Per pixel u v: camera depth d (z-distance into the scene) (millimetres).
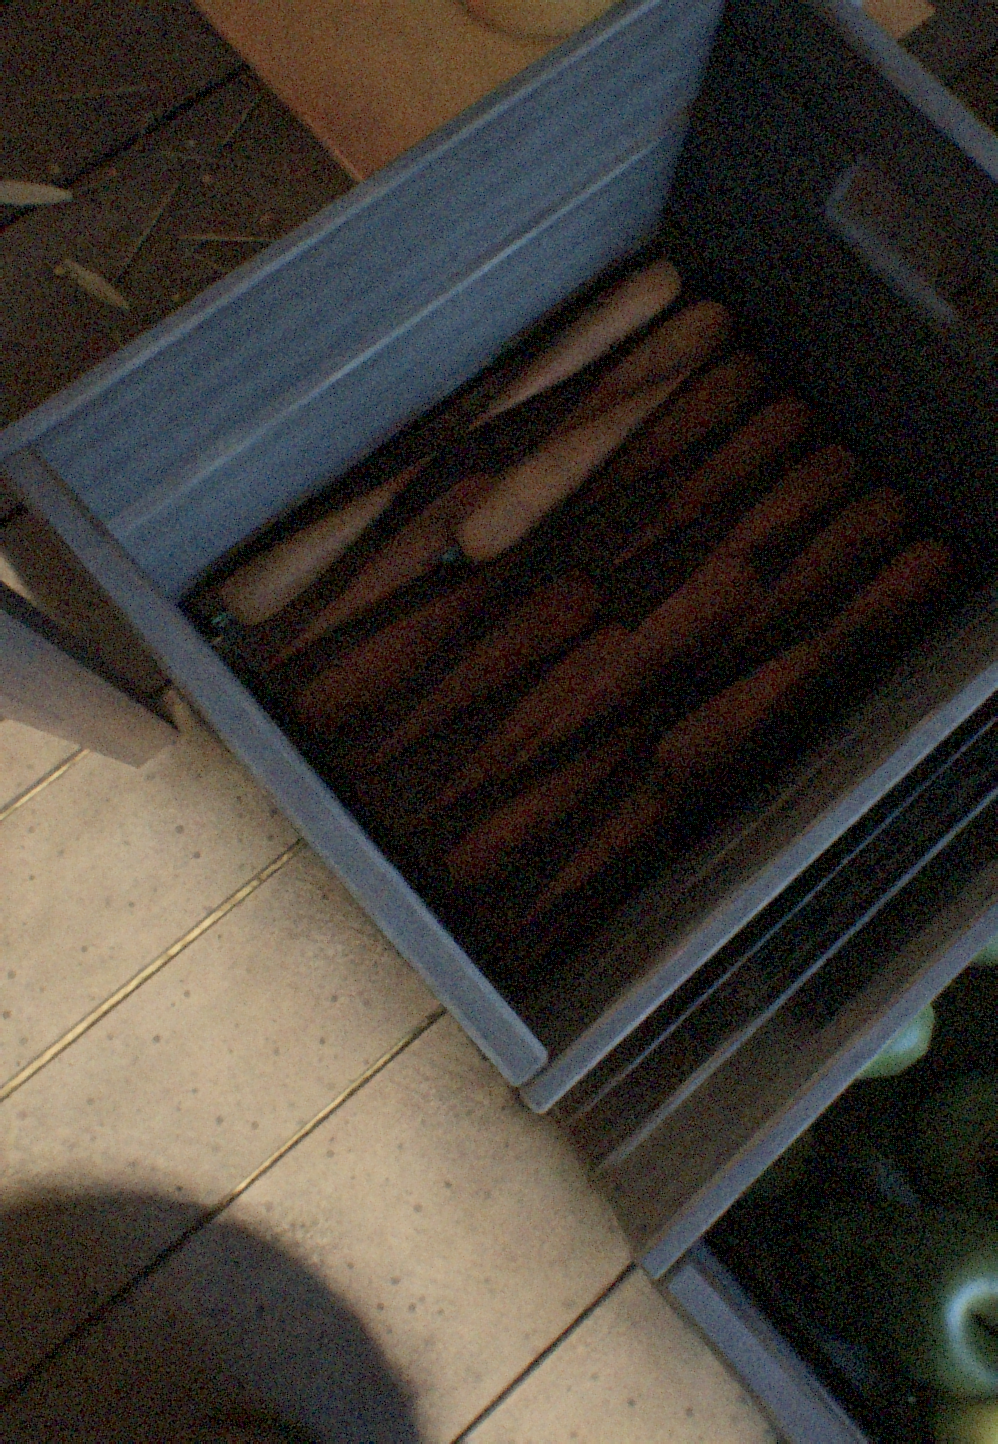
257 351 376
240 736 308
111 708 480
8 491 614
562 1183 549
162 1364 521
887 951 339
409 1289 534
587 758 474
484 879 456
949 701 323
